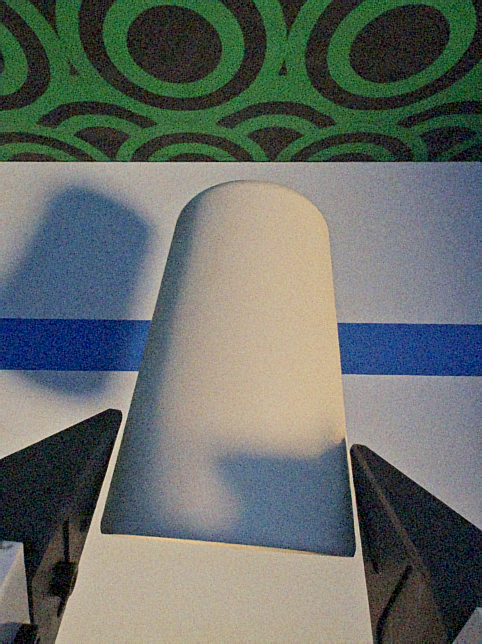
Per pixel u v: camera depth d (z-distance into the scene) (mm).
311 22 227
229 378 124
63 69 257
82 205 333
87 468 98
